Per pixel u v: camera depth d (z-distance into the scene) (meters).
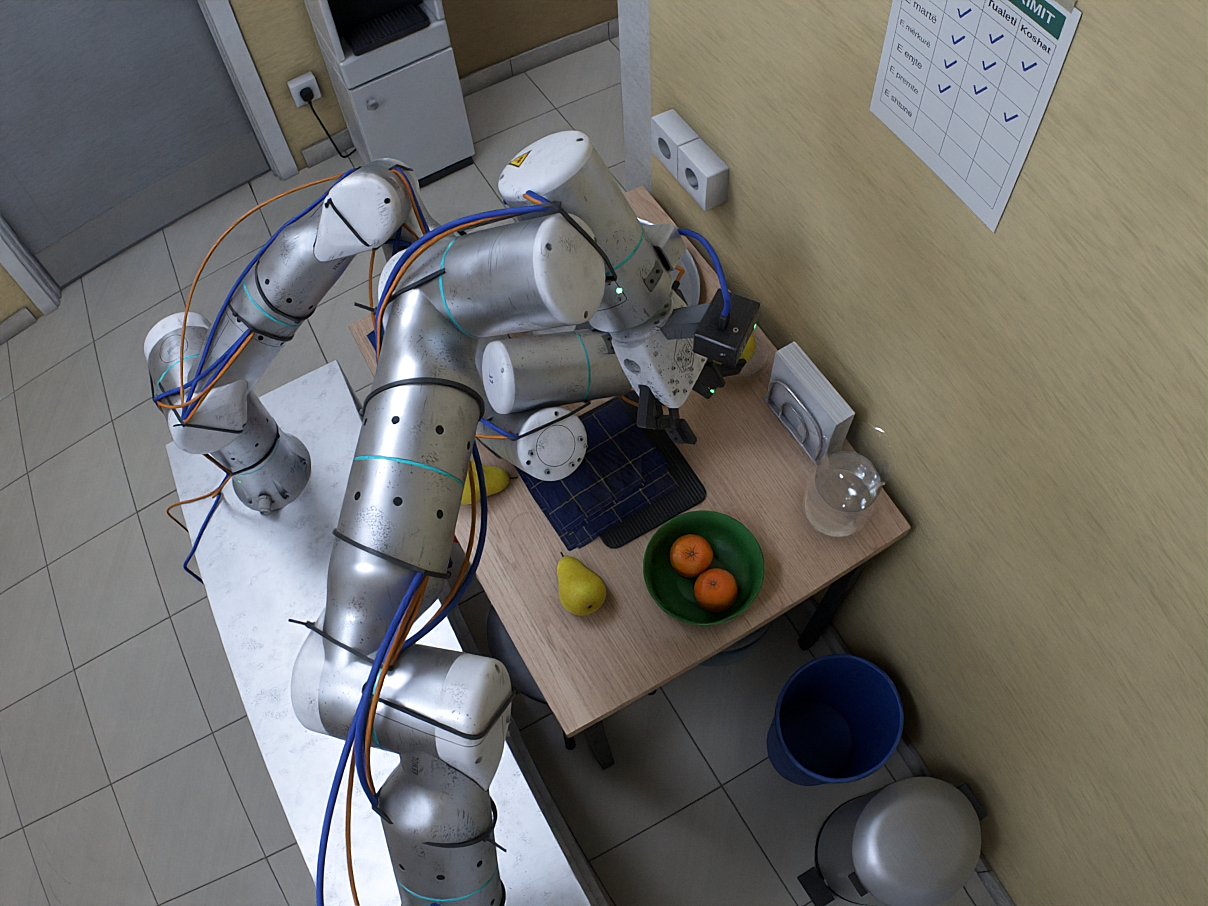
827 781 1.546
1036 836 1.397
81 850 1.824
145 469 2.296
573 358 1.192
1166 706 0.907
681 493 1.368
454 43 2.669
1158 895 1.054
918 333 1.099
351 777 0.697
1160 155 0.604
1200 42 0.505
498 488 1.363
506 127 2.784
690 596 1.292
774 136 1.176
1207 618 0.785
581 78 2.877
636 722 1.947
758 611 1.283
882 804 1.476
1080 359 0.828
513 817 1.313
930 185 0.924
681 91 1.353
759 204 1.321
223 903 1.776
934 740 1.675
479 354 1.233
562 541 1.346
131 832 1.850
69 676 2.033
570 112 2.801
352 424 1.637
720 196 1.399
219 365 1.171
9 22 1.800
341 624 0.743
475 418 0.817
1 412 2.420
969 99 0.788
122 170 2.417
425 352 0.792
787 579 1.302
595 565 1.328
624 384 1.239
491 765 0.737
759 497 1.362
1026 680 1.224
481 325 0.815
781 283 1.389
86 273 2.634
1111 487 0.866
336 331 2.459
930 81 0.827
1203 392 0.679
